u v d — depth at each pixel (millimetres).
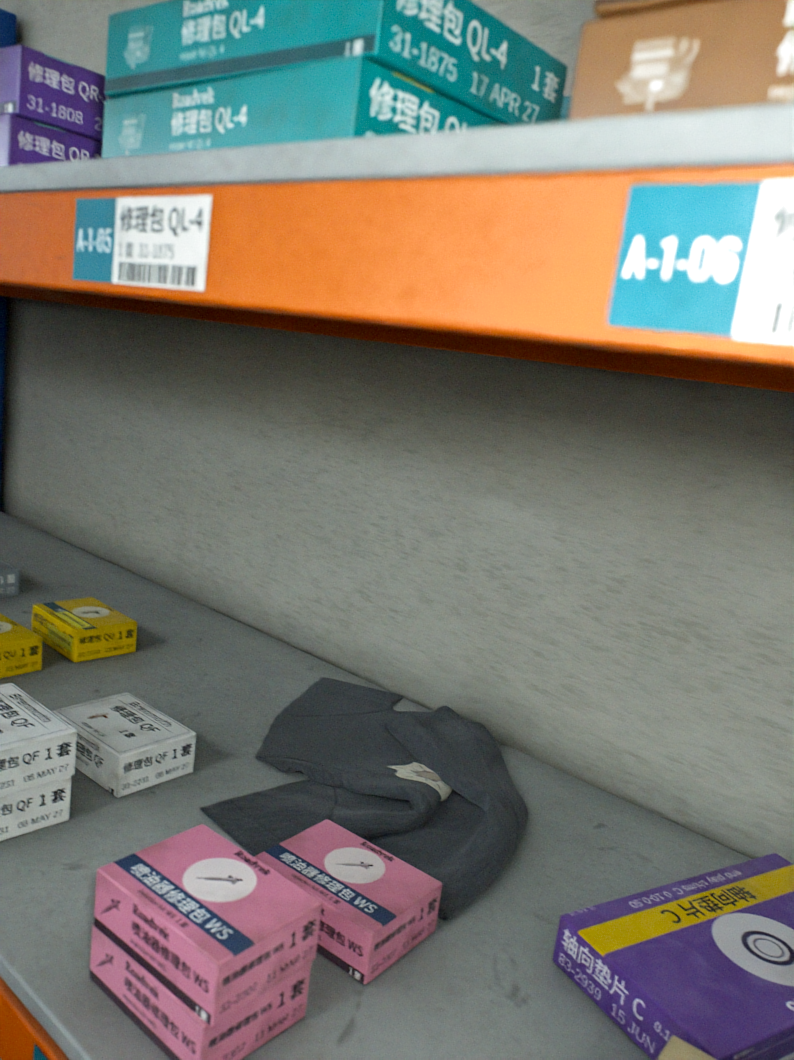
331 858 507
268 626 990
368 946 450
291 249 260
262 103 306
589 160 199
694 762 670
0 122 434
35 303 1285
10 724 550
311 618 942
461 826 618
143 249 308
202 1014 375
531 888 559
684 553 663
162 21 340
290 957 405
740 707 643
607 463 700
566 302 201
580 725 733
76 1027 404
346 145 248
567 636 735
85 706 661
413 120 297
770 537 621
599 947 462
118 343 1149
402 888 488
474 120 319
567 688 739
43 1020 414
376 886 486
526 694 767
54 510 1292
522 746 773
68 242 342
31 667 787
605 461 701
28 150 438
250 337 974
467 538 797
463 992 459
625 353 649
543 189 203
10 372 1351
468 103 313
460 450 795
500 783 663
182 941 380
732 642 644
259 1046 405
